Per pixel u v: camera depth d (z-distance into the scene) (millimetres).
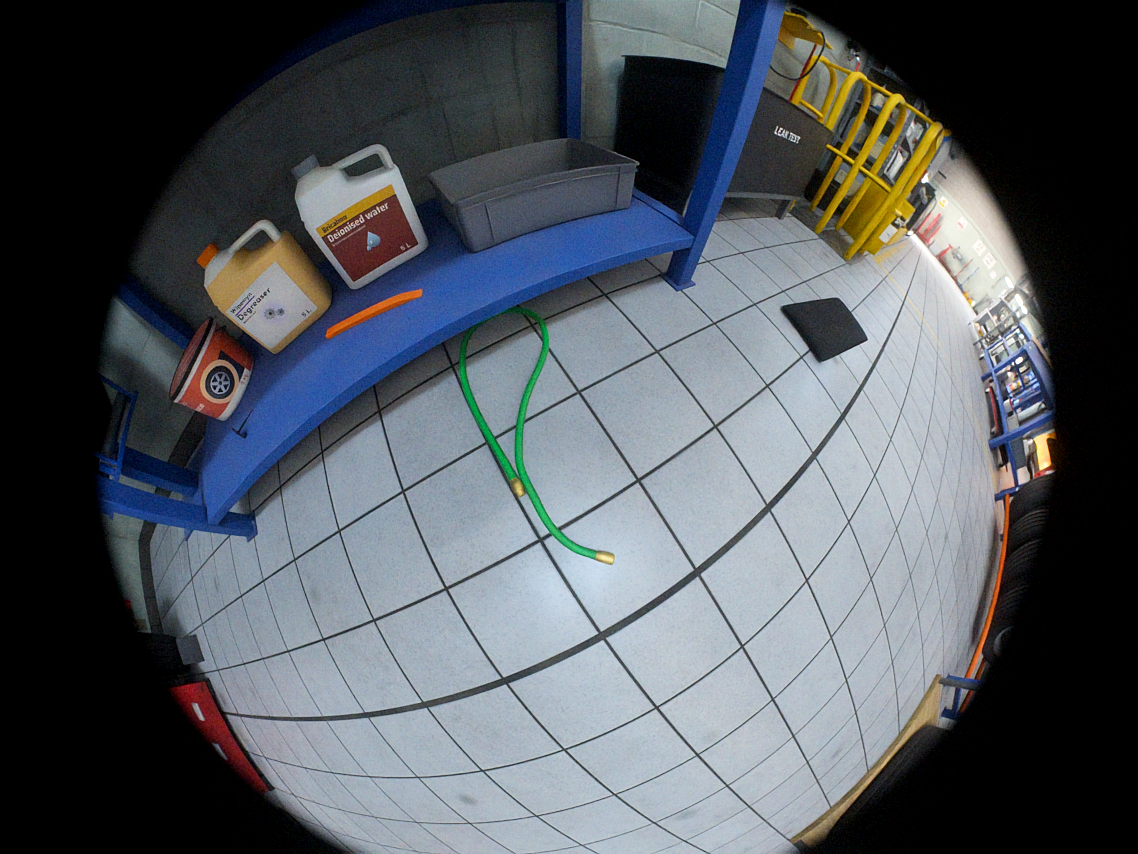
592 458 472
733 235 742
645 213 495
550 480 459
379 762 215
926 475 435
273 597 338
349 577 384
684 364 537
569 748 284
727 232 747
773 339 573
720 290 624
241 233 244
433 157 459
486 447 478
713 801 185
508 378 524
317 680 281
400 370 535
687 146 440
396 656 337
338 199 246
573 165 539
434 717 296
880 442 478
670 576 403
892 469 450
